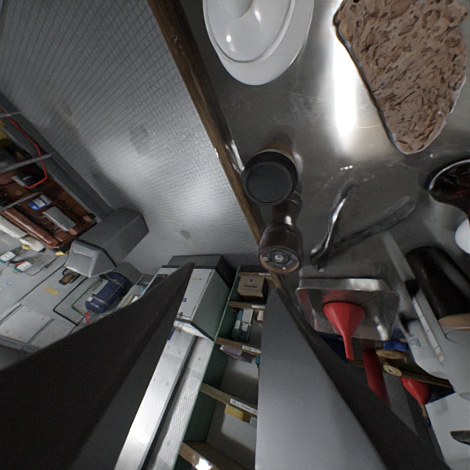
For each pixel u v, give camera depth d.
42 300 2.764
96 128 1.392
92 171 1.791
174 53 0.191
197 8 0.178
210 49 0.198
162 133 1.243
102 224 1.839
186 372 1.748
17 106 1.489
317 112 0.209
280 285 0.469
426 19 0.133
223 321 1.647
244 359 1.445
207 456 1.024
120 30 0.896
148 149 1.379
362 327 0.521
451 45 0.140
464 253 0.271
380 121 0.196
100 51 0.994
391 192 0.244
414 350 0.403
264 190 0.192
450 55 0.143
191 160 1.327
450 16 0.129
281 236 0.189
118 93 1.136
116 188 1.863
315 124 0.218
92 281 3.417
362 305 0.455
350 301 0.460
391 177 0.231
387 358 0.647
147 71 0.994
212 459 1.013
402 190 0.238
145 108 1.153
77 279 3.206
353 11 0.142
